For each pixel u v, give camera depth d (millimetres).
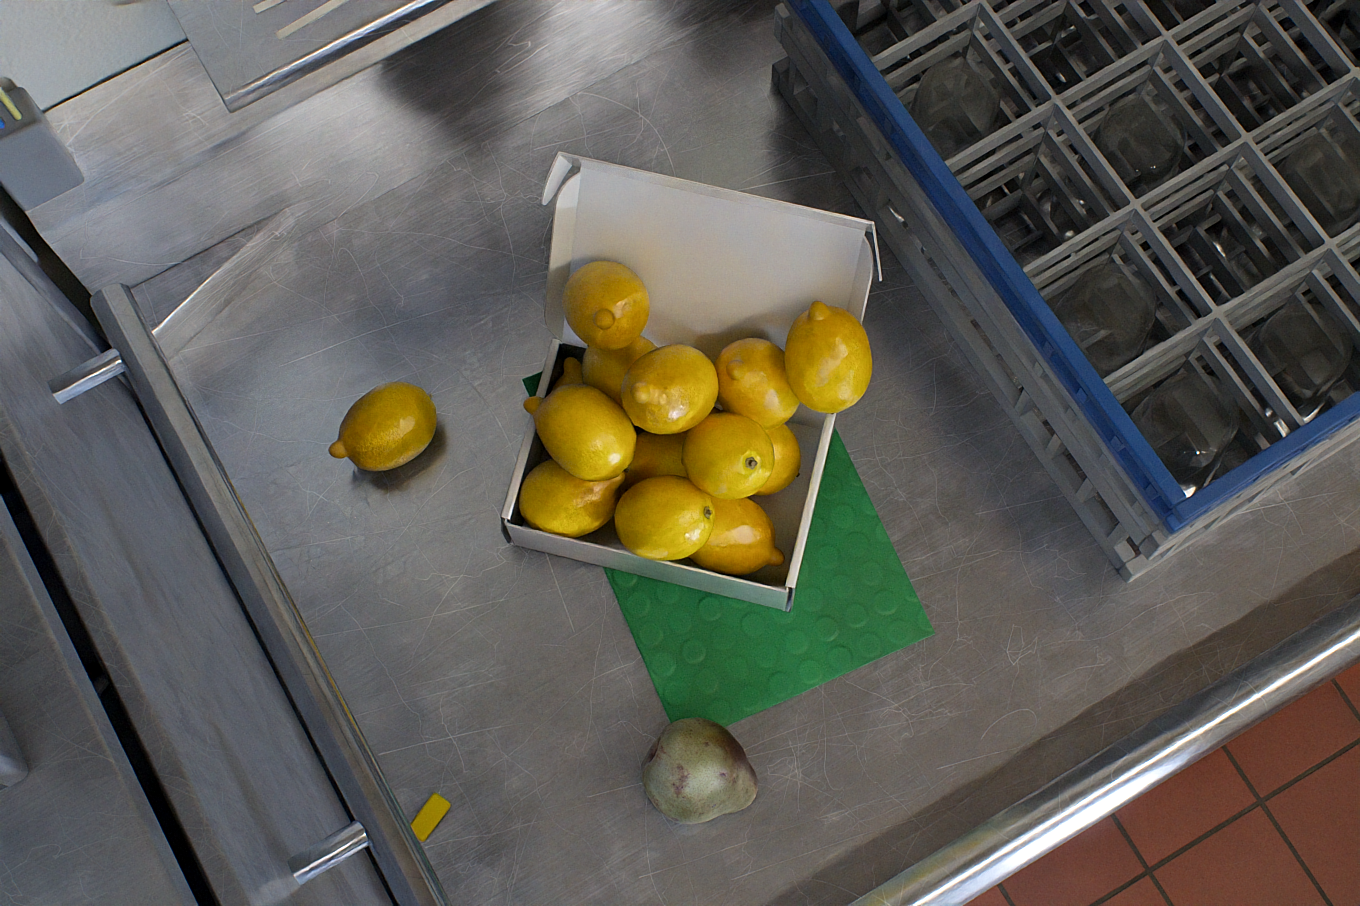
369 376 1460
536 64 1459
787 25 1422
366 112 1386
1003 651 1387
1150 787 1300
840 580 1401
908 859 1342
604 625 1397
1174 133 1408
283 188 1417
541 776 1363
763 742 1369
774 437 1373
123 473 1192
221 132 1315
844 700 1377
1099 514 1392
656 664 1383
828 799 1355
